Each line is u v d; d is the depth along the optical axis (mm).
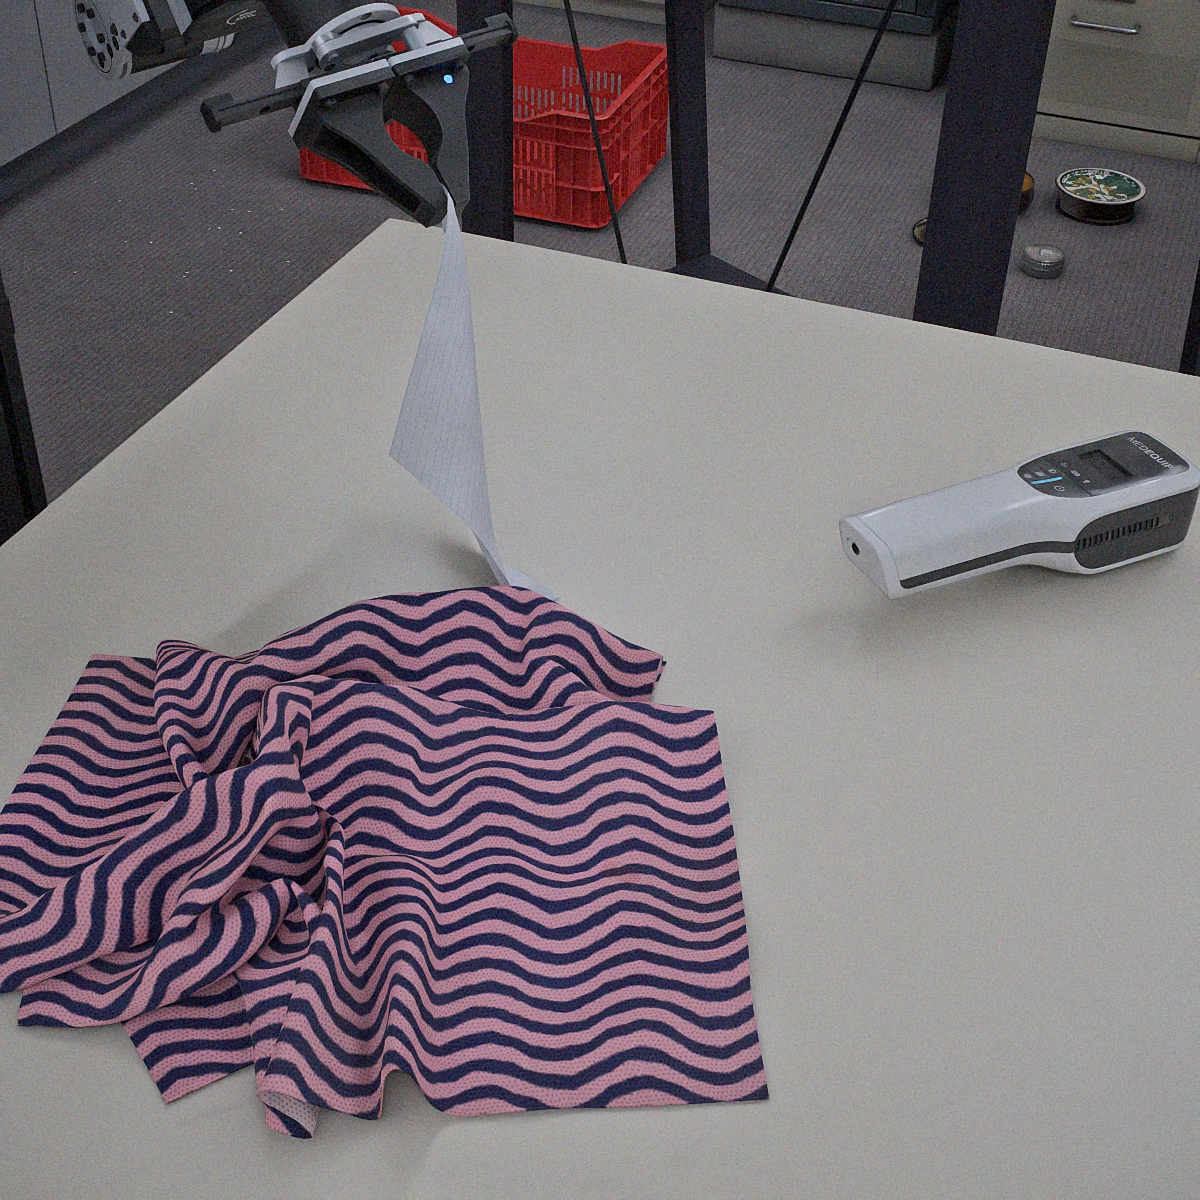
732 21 3725
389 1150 665
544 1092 683
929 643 929
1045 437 1105
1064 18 3320
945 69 3771
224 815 729
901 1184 659
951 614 950
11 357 1097
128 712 863
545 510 1022
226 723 809
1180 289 2937
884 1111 685
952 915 771
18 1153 659
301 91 824
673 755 831
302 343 1177
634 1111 682
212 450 1065
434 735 837
